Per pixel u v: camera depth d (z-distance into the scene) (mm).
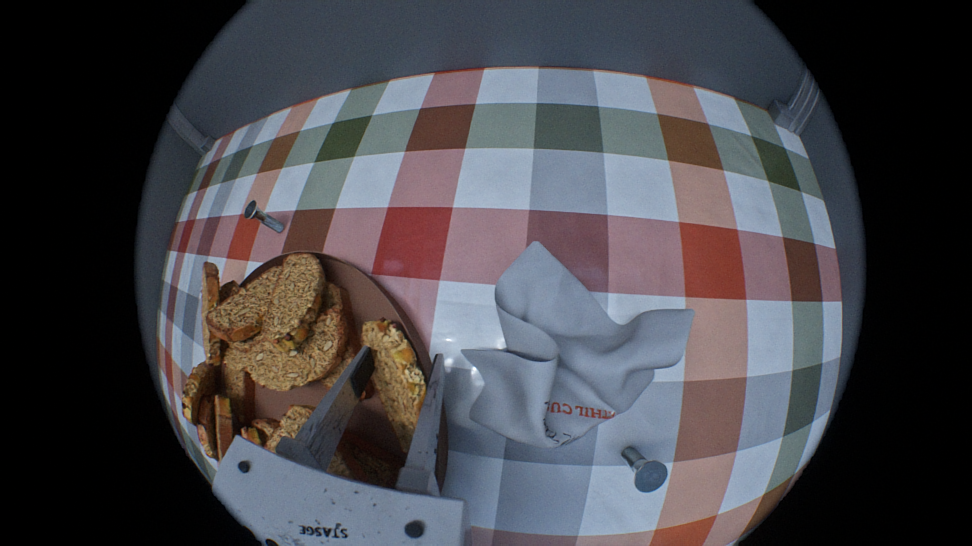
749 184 220
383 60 294
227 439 155
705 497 146
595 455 176
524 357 179
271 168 312
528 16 232
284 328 167
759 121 242
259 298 203
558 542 155
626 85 273
